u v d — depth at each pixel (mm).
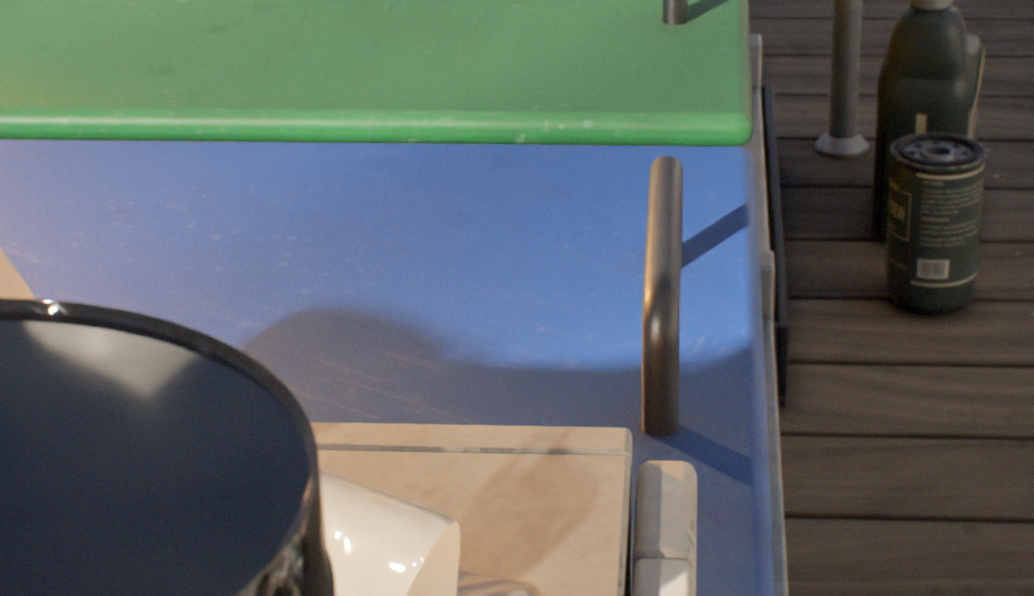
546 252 1023
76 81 1221
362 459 629
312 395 910
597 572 577
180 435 288
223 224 1056
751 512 827
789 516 2122
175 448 285
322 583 277
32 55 1257
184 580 259
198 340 309
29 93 1206
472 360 934
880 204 2605
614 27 1279
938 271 2430
